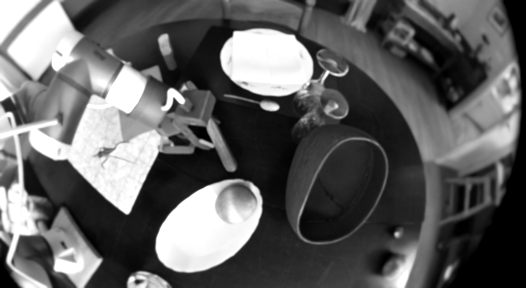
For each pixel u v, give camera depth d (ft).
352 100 1.404
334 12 6.910
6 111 0.274
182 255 0.753
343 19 6.712
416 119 3.898
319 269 0.681
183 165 1.116
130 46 1.794
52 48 4.967
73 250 0.532
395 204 0.849
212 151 1.176
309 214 0.854
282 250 0.798
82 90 0.505
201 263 0.711
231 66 1.497
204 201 0.968
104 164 1.058
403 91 4.543
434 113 3.986
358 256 0.679
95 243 0.702
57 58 0.426
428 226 1.854
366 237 0.755
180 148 0.872
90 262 0.558
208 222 0.894
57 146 0.392
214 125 1.002
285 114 1.324
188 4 7.006
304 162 0.700
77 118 0.496
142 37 1.876
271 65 1.517
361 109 1.352
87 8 6.379
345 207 0.799
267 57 1.584
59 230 0.586
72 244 0.562
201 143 1.003
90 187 0.951
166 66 1.599
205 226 0.878
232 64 1.483
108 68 0.584
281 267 0.726
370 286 0.470
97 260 0.589
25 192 0.671
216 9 6.663
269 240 0.844
